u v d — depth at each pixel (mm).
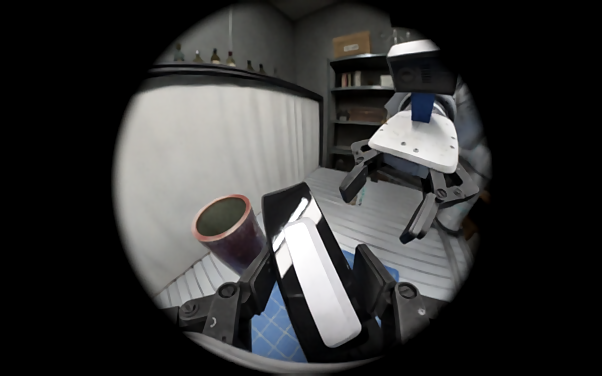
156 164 173
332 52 937
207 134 284
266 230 78
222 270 297
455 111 63
